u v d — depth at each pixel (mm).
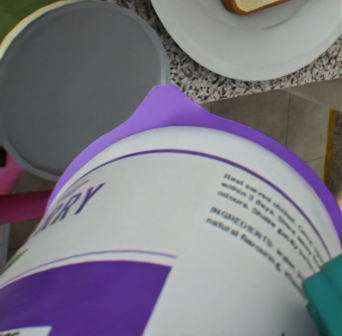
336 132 1985
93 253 75
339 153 2022
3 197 543
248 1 401
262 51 427
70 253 77
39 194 563
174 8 367
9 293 72
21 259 82
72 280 70
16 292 71
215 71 396
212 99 422
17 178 896
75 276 71
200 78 411
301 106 1846
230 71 404
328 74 495
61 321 63
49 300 67
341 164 2042
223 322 68
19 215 545
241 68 410
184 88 404
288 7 448
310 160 1929
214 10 404
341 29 467
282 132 1817
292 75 468
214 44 396
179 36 372
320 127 1925
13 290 72
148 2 372
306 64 450
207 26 395
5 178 892
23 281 74
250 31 426
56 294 68
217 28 403
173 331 64
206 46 389
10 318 66
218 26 405
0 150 863
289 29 446
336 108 879
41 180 1350
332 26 461
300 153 1891
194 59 383
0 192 924
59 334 61
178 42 372
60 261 75
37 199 558
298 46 446
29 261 79
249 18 426
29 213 550
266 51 430
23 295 70
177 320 65
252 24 428
